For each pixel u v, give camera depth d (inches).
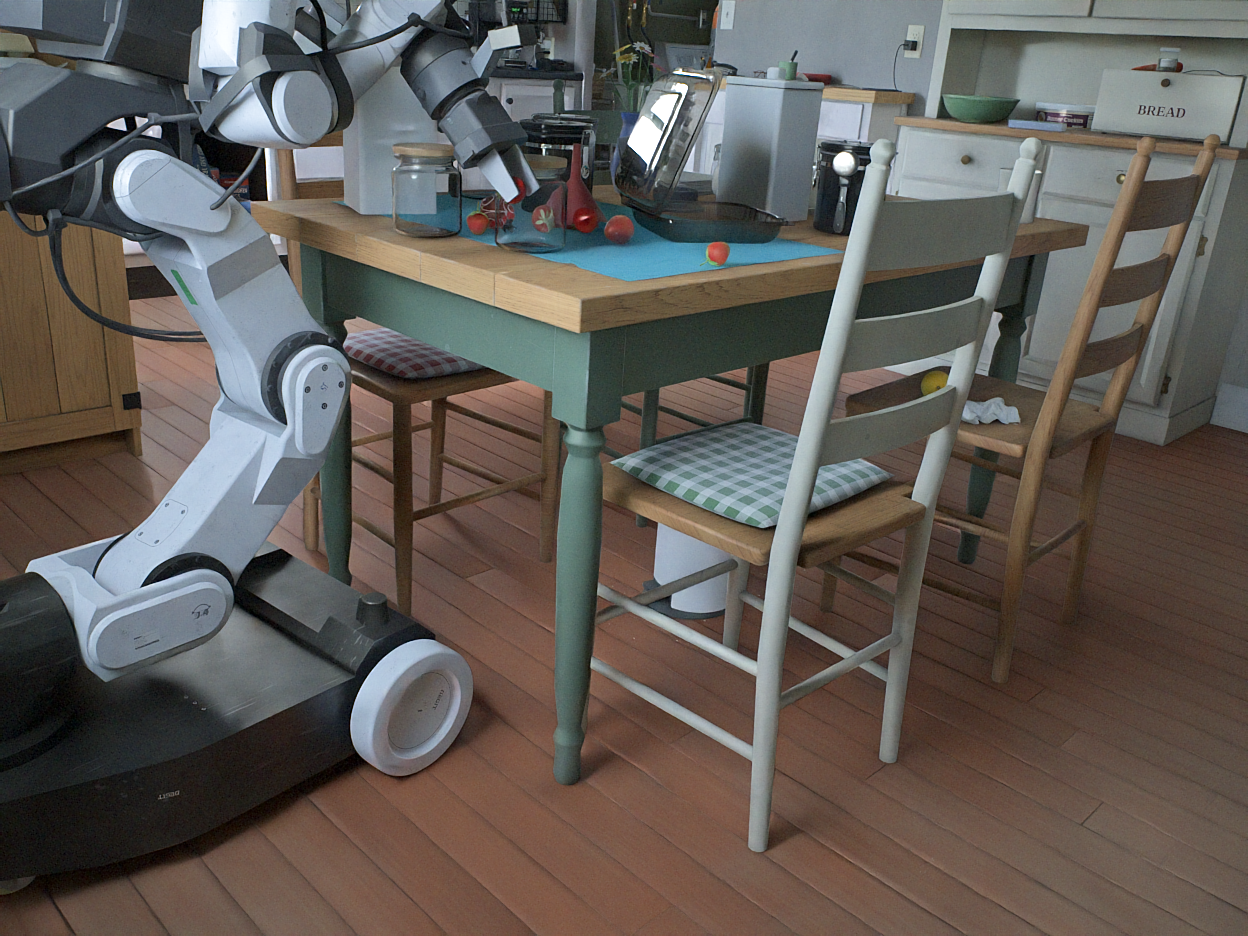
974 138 138.38
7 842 49.92
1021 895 57.23
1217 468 124.09
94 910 52.21
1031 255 84.51
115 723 55.12
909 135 144.43
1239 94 121.26
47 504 94.70
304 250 69.98
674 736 68.46
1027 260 84.49
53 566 56.57
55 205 48.25
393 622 63.03
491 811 60.68
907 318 50.57
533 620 81.10
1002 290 83.00
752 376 107.52
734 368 61.85
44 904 52.37
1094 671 79.46
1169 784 67.21
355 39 48.61
